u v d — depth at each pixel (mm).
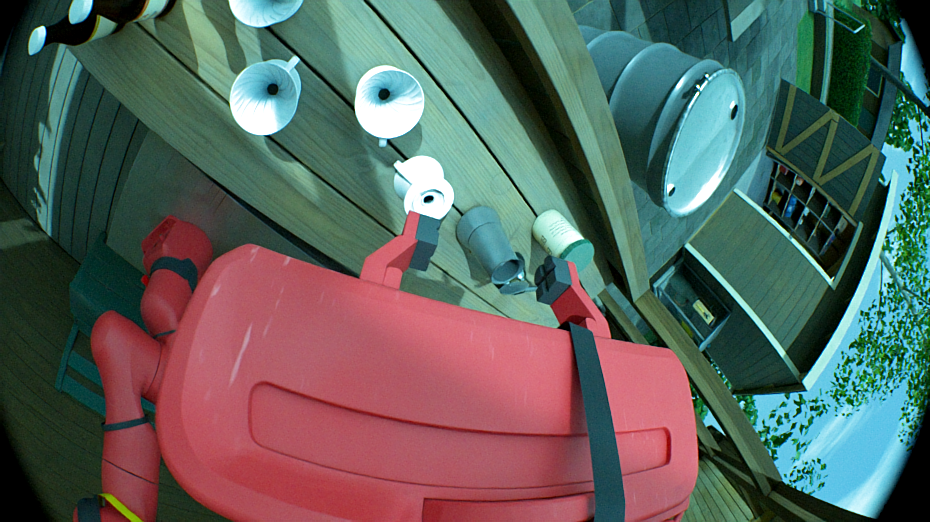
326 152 483
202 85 324
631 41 975
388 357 77
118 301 855
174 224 487
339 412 65
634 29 1369
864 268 1299
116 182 834
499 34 528
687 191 1017
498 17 466
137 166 388
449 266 756
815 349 1624
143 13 159
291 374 64
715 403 724
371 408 67
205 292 63
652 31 1400
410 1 378
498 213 706
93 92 532
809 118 1938
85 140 610
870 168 1076
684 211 1067
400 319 86
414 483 60
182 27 251
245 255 78
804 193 3064
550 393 86
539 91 614
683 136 811
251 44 326
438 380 78
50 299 526
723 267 2870
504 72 504
